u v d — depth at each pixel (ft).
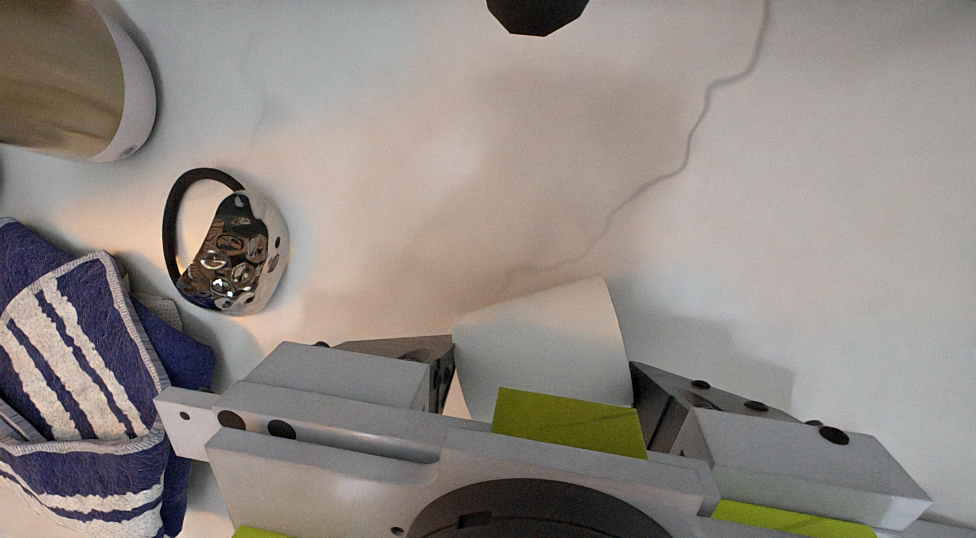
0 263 0.721
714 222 0.557
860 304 0.549
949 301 0.530
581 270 0.605
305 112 0.622
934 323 0.539
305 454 0.282
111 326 0.679
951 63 0.473
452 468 0.251
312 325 0.710
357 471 0.274
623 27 0.522
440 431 0.304
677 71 0.523
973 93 0.475
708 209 0.555
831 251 0.540
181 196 0.689
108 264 0.707
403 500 0.276
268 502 0.304
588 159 0.567
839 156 0.514
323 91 0.610
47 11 0.495
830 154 0.515
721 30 0.504
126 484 0.654
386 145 0.612
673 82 0.527
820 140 0.513
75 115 0.548
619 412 0.281
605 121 0.552
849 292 0.548
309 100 0.617
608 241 0.588
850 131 0.505
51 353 0.711
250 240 0.619
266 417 0.307
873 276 0.538
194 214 0.699
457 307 0.654
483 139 0.585
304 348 0.386
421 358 0.448
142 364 0.667
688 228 0.565
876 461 0.314
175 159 0.681
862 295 0.546
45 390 0.729
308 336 0.717
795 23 0.490
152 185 0.701
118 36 0.579
